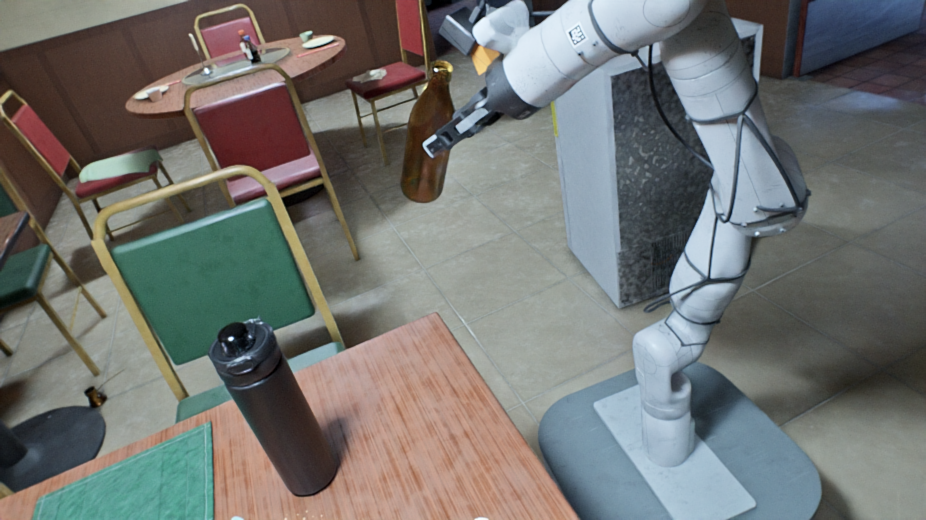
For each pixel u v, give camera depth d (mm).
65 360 2480
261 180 1300
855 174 2421
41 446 2004
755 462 1139
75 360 2465
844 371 1627
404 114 4254
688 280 840
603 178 1788
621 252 1886
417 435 804
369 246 2755
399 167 3463
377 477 760
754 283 1999
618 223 1826
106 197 4087
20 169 3811
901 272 1899
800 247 2106
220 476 815
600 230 1954
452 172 3251
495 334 2055
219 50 4026
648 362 1016
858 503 1324
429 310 2248
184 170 4225
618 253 1883
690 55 534
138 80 4493
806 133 2793
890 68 3203
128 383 2256
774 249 2127
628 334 1920
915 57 3255
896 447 1415
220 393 1391
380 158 3642
